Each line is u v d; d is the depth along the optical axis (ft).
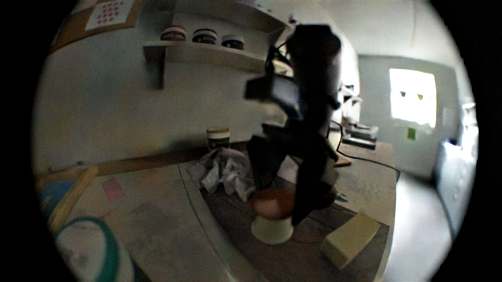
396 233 2.077
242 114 2.562
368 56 6.790
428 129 3.821
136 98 1.426
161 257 0.384
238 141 2.628
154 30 1.267
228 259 0.457
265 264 0.430
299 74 0.417
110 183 0.719
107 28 0.698
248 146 0.664
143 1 0.878
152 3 1.019
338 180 1.127
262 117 2.861
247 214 0.763
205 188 1.022
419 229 1.528
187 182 1.101
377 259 0.291
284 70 2.361
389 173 1.090
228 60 1.858
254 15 1.758
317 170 0.385
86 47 0.568
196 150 2.022
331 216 0.685
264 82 0.371
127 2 0.692
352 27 4.339
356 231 0.432
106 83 1.050
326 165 0.382
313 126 0.505
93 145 1.061
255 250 0.508
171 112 1.805
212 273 0.374
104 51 0.853
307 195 0.414
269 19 1.870
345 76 5.673
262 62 1.971
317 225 0.634
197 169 1.139
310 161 0.415
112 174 0.976
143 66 1.366
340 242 0.402
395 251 1.510
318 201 0.509
